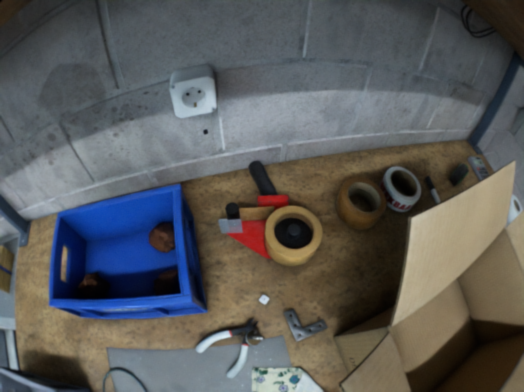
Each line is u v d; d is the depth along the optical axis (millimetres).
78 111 314
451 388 224
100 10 190
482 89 516
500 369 148
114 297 376
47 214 473
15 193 359
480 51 368
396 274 436
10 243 422
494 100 526
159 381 297
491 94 543
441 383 272
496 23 166
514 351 153
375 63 415
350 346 298
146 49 283
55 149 343
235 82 391
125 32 241
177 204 372
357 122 552
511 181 233
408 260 170
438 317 368
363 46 371
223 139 497
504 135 859
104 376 270
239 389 308
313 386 309
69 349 284
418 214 159
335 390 306
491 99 562
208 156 531
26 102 224
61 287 288
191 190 534
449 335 338
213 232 479
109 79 295
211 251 456
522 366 102
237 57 350
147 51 286
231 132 487
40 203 434
